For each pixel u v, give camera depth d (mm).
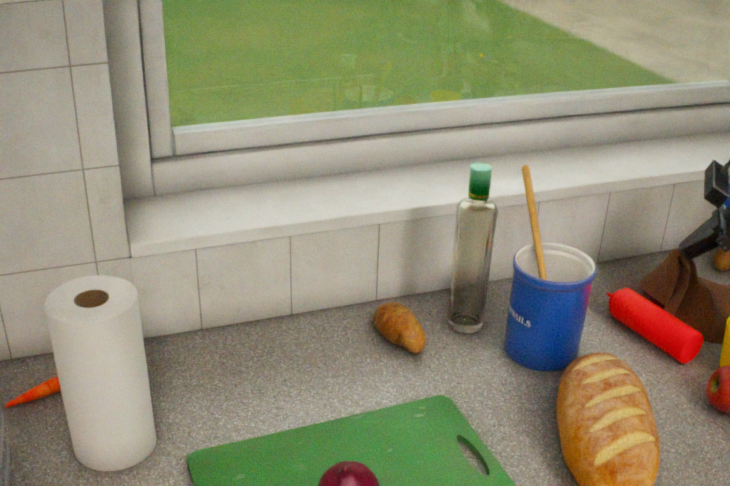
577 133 1599
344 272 1367
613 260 1562
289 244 1308
